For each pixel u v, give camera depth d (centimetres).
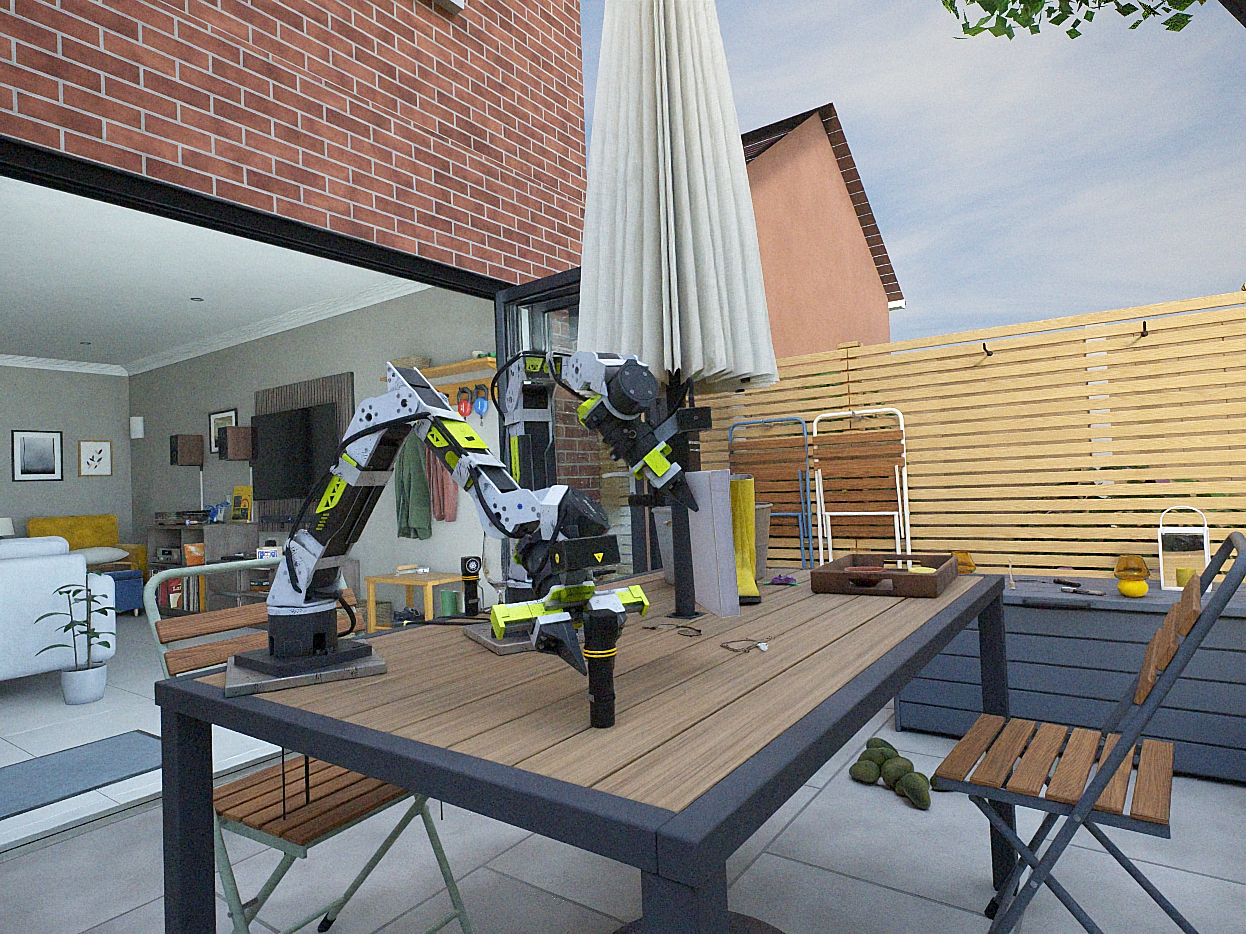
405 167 329.6
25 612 370.3
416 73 337.6
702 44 132.2
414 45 337.5
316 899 177.6
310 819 121.2
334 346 548.8
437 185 344.6
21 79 215.7
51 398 717.2
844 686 87.1
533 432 122.1
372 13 319.2
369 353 522.9
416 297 491.6
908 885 173.1
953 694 263.4
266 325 596.3
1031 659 248.8
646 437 98.8
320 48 297.3
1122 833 193.7
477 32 371.6
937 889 171.0
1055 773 126.6
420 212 335.4
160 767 270.1
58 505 717.5
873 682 88.3
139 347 672.1
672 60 130.3
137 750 288.8
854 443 346.4
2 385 686.9
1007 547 308.0
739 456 373.0
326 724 80.8
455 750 71.3
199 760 103.1
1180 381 273.8
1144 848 185.8
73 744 301.2
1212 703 220.7
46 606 377.5
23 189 330.3
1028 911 161.3
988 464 312.1
